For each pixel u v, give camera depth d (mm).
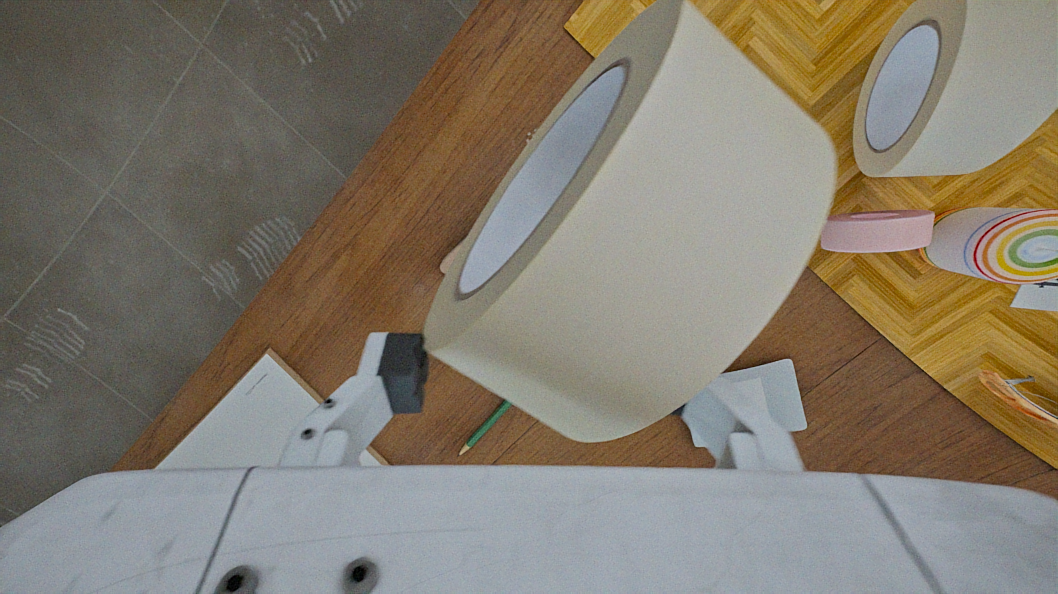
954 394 522
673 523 107
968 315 504
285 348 623
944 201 486
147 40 1348
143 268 1498
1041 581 103
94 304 1546
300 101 1325
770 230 117
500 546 105
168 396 1585
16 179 1484
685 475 115
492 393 597
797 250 120
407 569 103
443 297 180
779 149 121
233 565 104
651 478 114
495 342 126
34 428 1665
